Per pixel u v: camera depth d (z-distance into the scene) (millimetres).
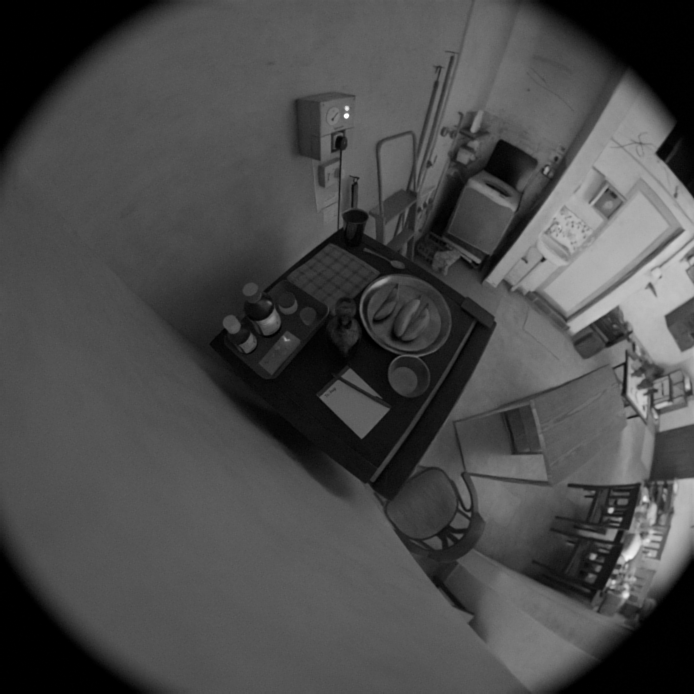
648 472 1607
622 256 1295
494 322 588
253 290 401
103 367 134
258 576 91
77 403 80
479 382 2076
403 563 267
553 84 768
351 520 341
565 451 911
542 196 1560
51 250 130
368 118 707
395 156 1060
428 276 627
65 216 218
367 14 274
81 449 63
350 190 1000
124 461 87
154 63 145
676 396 1494
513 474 1750
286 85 394
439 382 529
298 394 490
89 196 243
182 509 97
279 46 276
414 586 196
